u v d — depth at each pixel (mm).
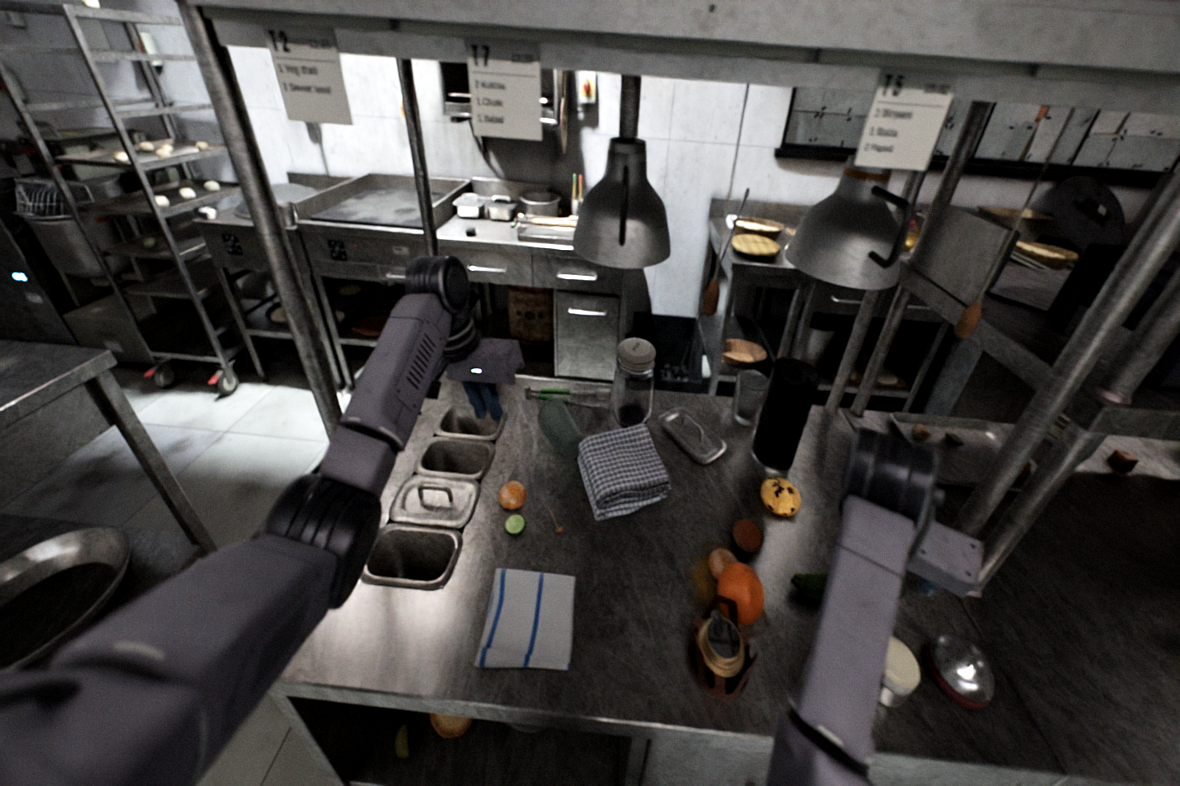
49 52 1846
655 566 738
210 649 228
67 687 176
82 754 160
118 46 2368
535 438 972
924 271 857
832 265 598
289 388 2474
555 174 2524
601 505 783
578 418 1035
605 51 385
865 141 403
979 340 714
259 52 2334
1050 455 605
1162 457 1045
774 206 2494
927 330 2246
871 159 410
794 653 640
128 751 167
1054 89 375
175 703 191
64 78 2465
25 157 2527
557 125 2205
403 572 798
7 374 1042
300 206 2028
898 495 370
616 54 386
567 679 595
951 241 792
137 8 2277
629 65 389
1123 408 526
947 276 796
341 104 420
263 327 2363
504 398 1079
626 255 596
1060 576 768
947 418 1082
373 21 376
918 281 867
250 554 311
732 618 638
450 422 1034
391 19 377
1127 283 473
